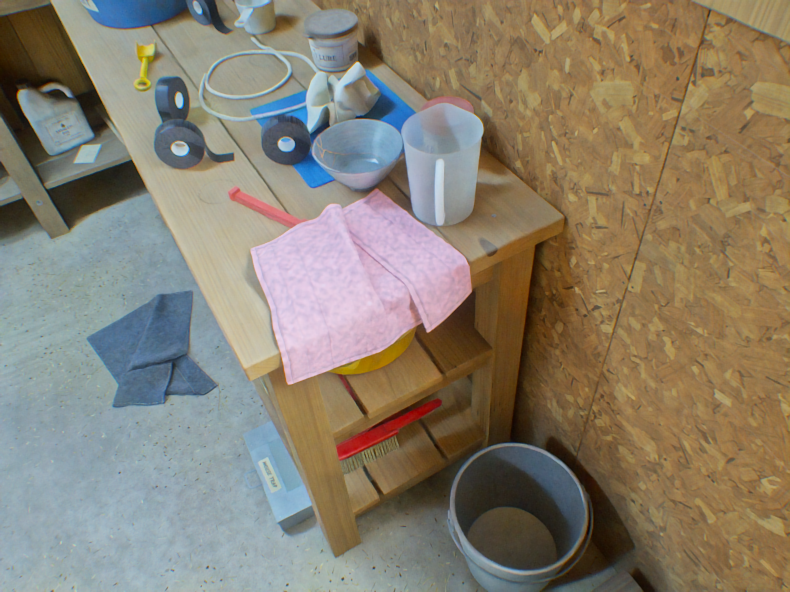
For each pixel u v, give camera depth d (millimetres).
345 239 948
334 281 913
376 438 1432
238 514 1575
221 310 928
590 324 1089
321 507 1291
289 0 1583
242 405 1780
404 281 929
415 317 971
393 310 939
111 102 1325
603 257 979
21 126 2446
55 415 1802
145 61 1396
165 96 1191
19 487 1664
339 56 1318
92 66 1430
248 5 1489
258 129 1227
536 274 1176
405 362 1230
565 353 1206
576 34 834
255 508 1582
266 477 1567
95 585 1487
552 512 1435
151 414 1782
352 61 1343
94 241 2273
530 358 1345
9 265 2221
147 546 1539
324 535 1481
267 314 918
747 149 681
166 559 1515
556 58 887
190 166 1157
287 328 884
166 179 1142
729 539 1000
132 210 2373
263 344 882
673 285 869
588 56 831
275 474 1571
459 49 1092
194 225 1056
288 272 926
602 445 1231
